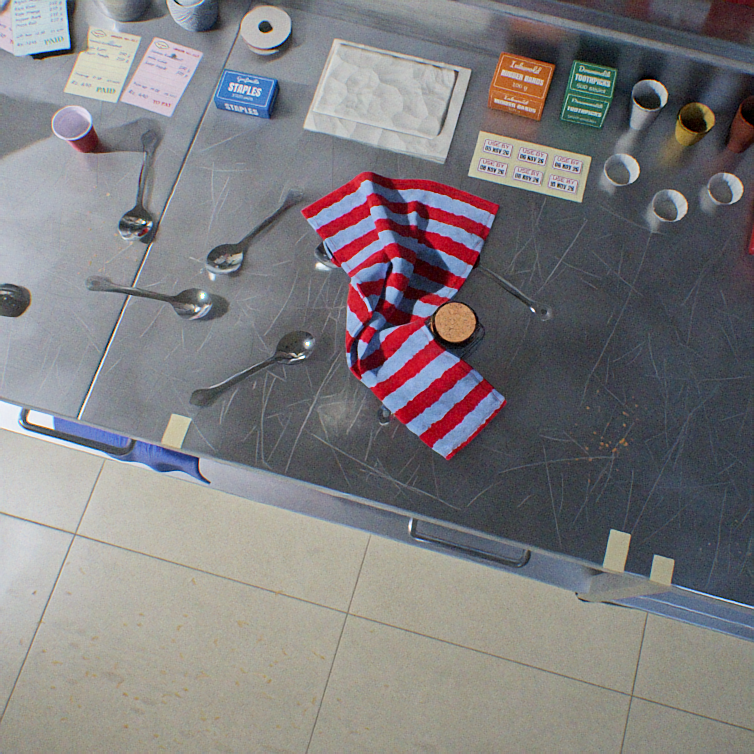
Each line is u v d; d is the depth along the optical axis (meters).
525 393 1.099
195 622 1.836
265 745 1.765
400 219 1.156
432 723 1.784
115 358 1.102
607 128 1.221
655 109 1.207
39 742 1.759
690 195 1.191
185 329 1.116
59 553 1.874
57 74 1.230
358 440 1.075
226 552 1.882
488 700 1.800
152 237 1.156
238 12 1.269
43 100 1.216
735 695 1.813
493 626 1.846
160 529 1.894
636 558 1.038
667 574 1.032
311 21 1.267
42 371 1.095
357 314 1.093
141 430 1.074
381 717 1.786
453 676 1.813
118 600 1.847
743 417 1.095
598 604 1.864
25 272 1.136
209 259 1.139
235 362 1.103
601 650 1.835
